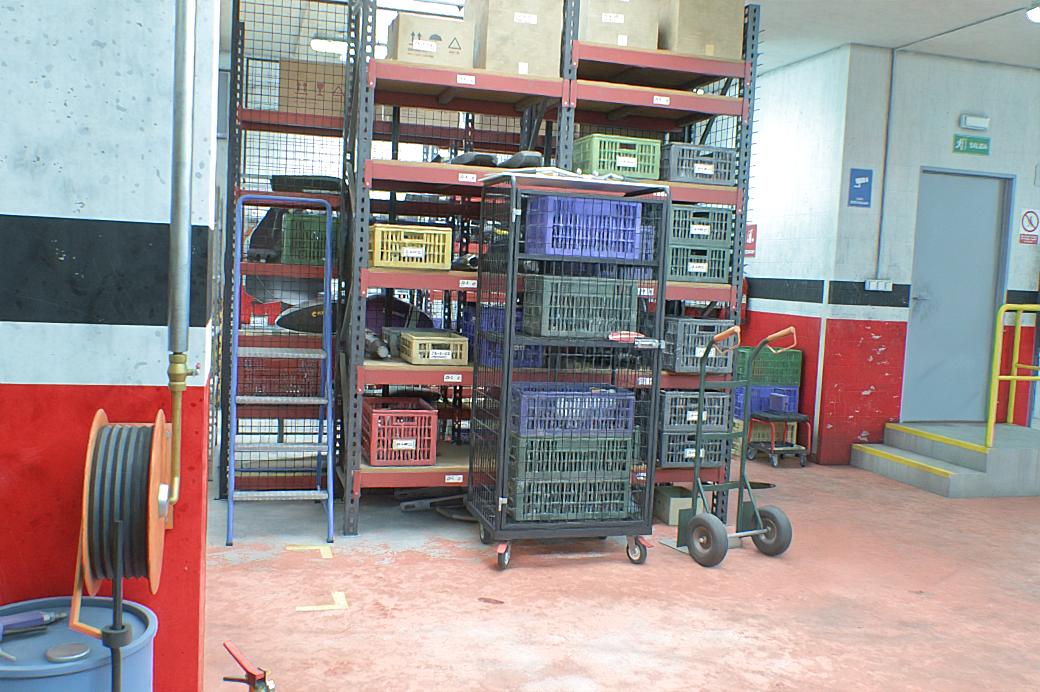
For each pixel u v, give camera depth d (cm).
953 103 762.9
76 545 175.0
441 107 564.7
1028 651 379.2
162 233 174.4
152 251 174.2
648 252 529.9
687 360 528.2
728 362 534.4
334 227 569.0
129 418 175.6
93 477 146.8
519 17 499.0
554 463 487.7
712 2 526.6
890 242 757.7
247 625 368.2
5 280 167.9
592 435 473.5
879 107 744.4
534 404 465.1
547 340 449.6
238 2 537.1
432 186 567.3
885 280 754.9
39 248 169.0
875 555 507.5
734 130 903.6
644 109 575.6
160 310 175.5
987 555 517.3
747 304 872.6
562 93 506.6
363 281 485.9
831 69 755.5
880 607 424.5
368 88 526.9
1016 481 673.2
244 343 554.1
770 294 835.0
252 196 526.2
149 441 153.0
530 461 465.7
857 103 738.7
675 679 337.7
